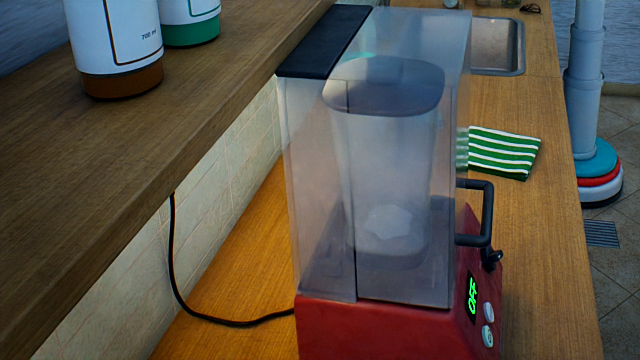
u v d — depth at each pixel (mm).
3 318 307
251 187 1147
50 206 390
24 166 432
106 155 444
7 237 363
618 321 1957
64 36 654
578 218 1088
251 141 1137
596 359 819
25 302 316
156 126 482
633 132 3033
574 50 2435
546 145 1313
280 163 1261
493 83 1594
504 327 869
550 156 1273
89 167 430
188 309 881
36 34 615
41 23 621
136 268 792
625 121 3134
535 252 1009
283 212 1113
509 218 1090
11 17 583
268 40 648
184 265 913
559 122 1403
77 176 420
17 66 593
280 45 643
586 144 2530
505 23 2036
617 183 2511
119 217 383
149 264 821
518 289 935
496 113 1446
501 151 1280
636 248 2267
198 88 544
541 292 929
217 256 1009
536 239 1039
